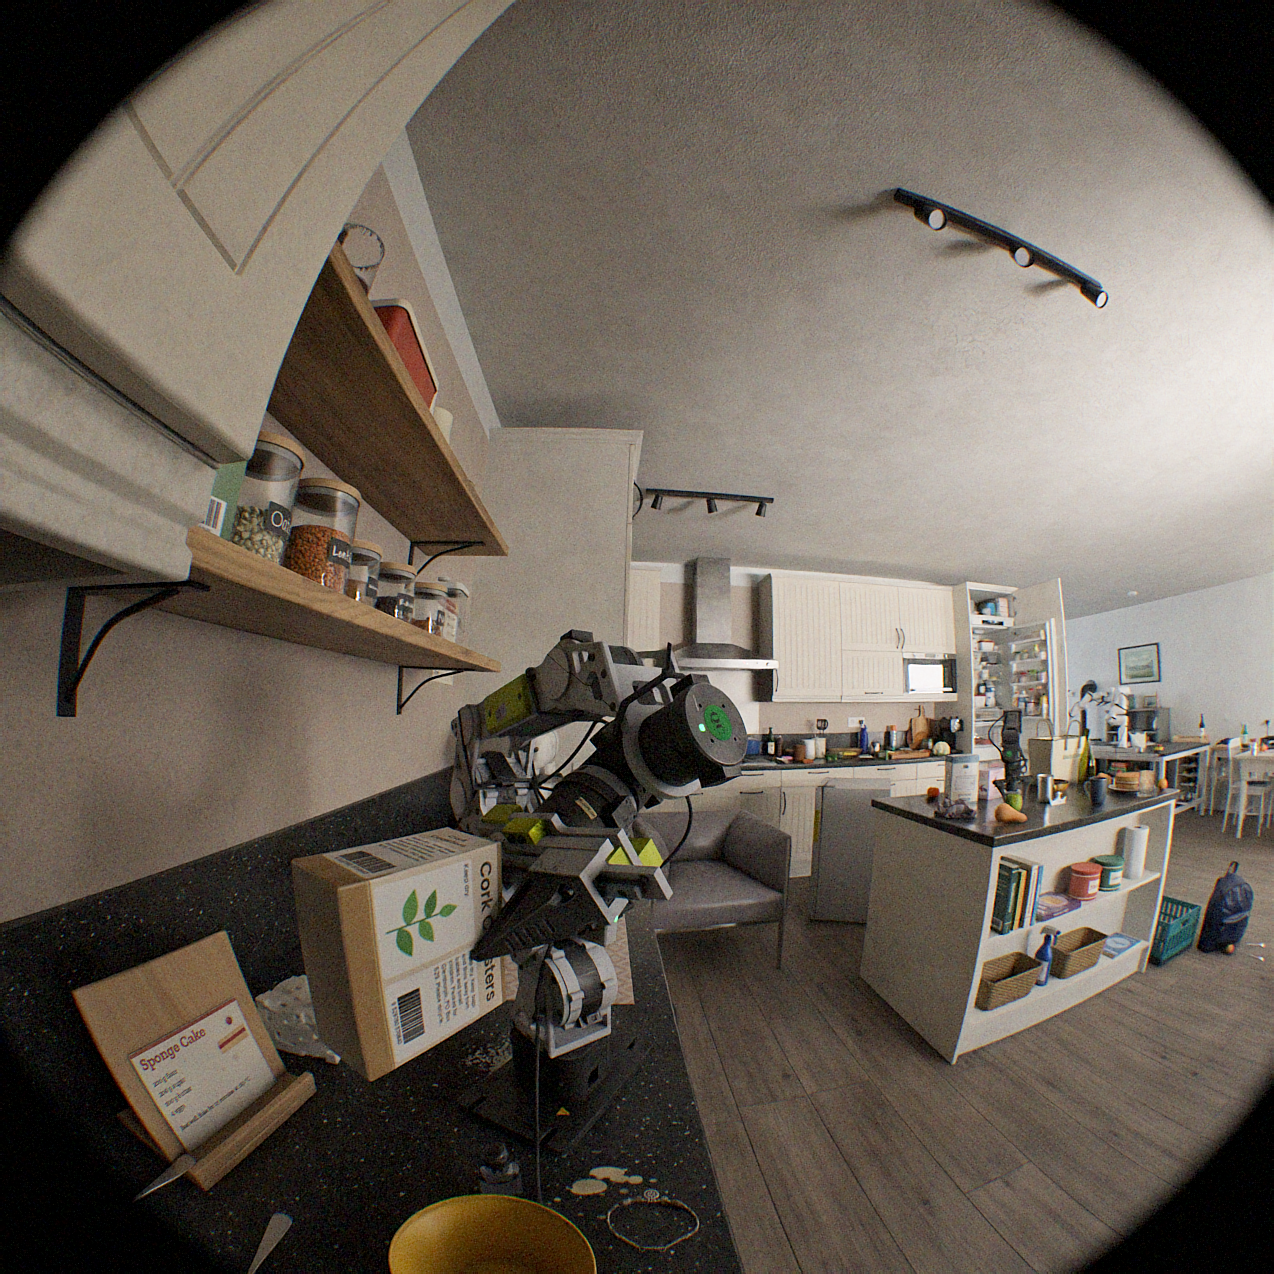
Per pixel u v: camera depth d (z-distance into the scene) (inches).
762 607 168.90
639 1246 8.01
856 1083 49.27
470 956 8.96
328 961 6.61
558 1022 15.21
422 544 48.29
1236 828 98.96
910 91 21.28
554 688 16.01
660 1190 10.64
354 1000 6.33
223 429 5.39
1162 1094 23.91
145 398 4.00
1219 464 59.13
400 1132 11.80
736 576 173.56
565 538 75.52
